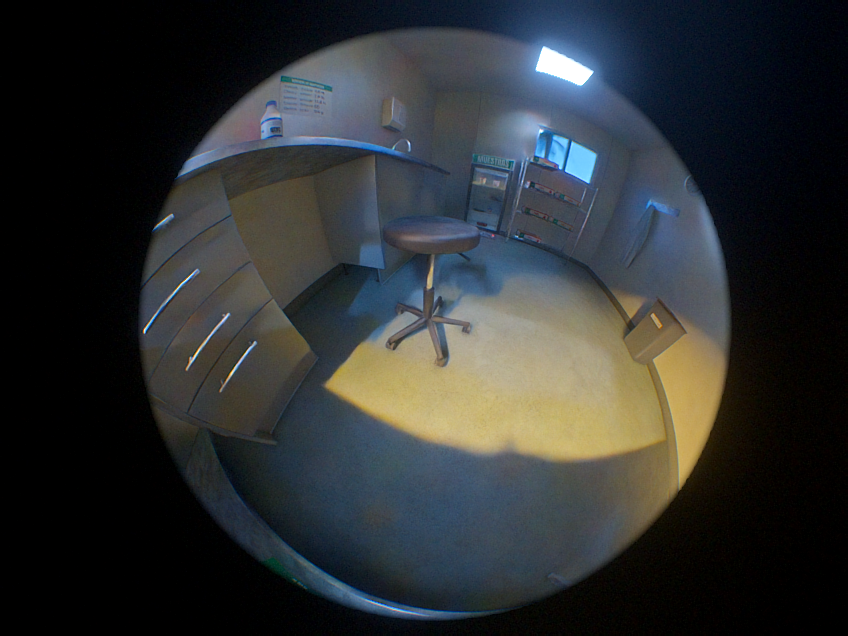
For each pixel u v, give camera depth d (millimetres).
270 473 232
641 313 850
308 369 609
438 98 848
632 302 1010
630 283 1044
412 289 1099
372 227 787
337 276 1200
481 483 369
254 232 400
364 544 155
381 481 359
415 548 173
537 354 778
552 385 644
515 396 615
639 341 678
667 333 368
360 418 516
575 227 1766
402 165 660
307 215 688
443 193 1484
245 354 236
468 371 700
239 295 215
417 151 1384
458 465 423
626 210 860
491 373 696
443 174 1261
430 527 245
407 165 699
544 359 755
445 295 1074
